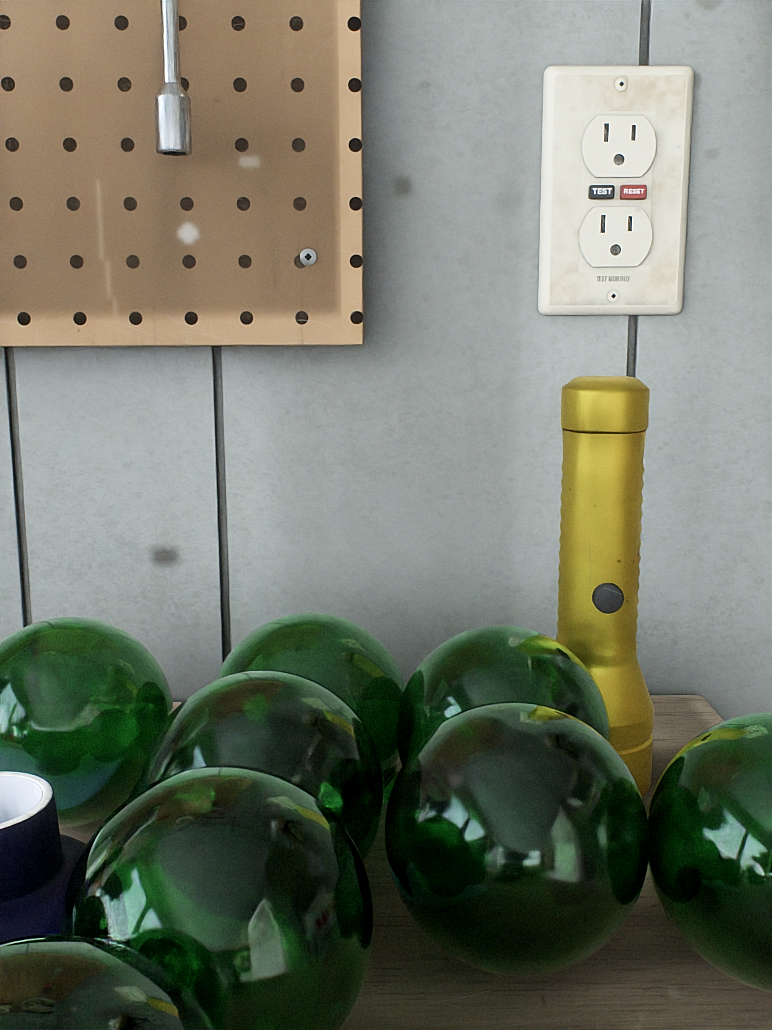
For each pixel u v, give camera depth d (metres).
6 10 0.468
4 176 0.481
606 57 0.502
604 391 0.410
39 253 0.488
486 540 0.544
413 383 0.528
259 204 0.486
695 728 0.512
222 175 0.484
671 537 0.546
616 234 0.510
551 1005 0.313
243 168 0.483
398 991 0.319
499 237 0.516
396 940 0.345
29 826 0.290
